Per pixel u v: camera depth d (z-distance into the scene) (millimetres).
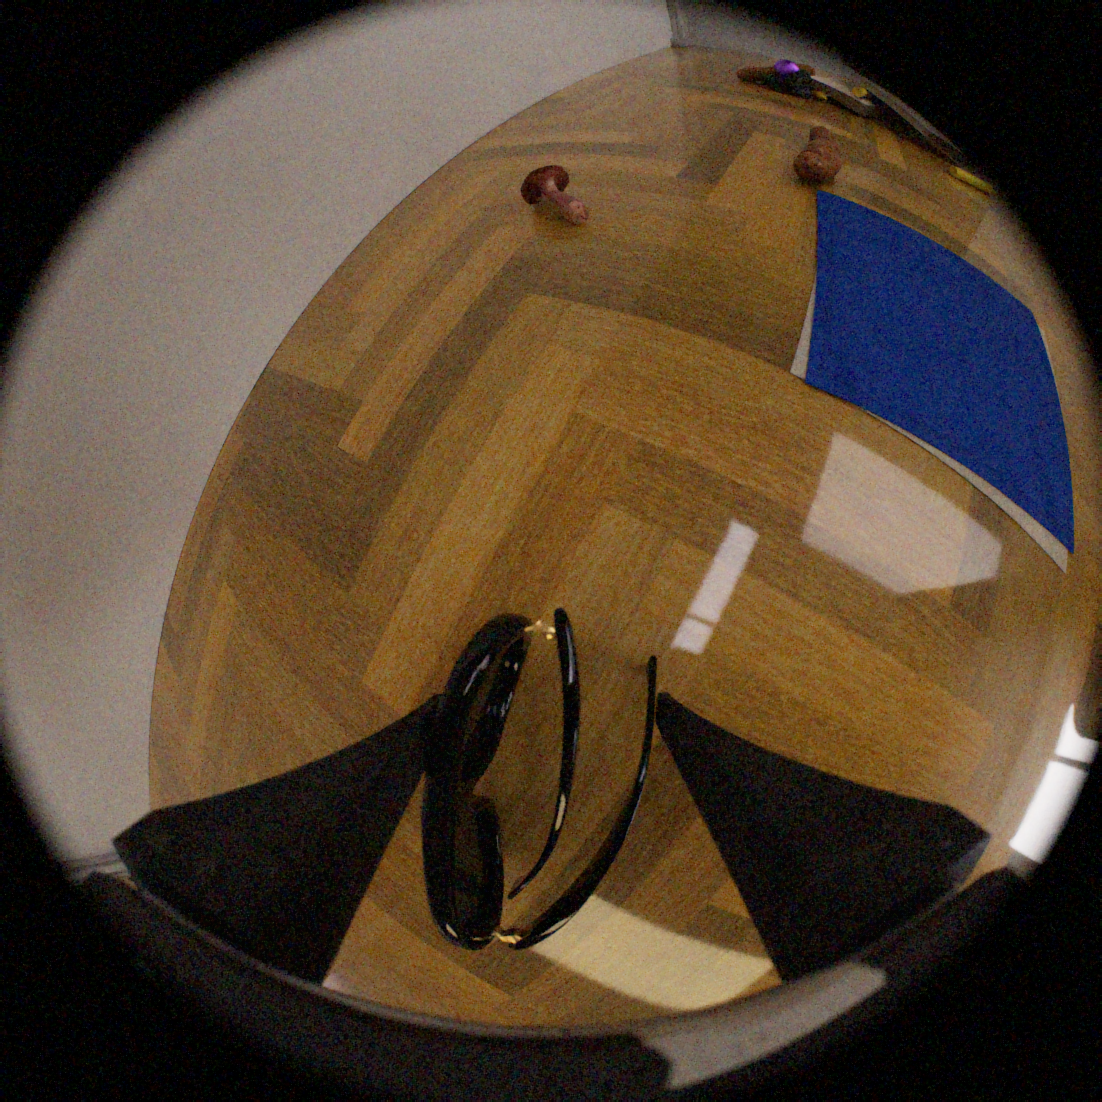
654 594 144
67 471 127
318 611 189
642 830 128
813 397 138
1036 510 87
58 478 121
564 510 160
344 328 233
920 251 121
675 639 139
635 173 193
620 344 167
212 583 230
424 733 100
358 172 210
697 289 162
